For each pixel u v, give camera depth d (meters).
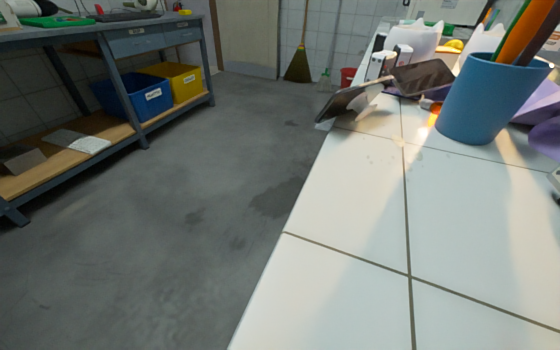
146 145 1.682
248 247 1.098
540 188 0.242
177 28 1.655
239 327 0.134
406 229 0.193
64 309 0.867
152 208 1.260
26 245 1.065
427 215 0.206
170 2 3.152
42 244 1.070
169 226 1.172
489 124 0.284
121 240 1.099
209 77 2.140
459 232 0.192
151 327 0.830
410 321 0.139
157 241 1.102
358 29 2.530
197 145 1.761
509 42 0.251
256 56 2.912
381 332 0.134
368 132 0.321
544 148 0.303
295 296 0.147
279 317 0.138
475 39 0.503
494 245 0.184
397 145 0.297
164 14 1.720
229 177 1.486
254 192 1.389
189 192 1.367
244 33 2.799
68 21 1.108
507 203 0.222
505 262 0.173
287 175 1.524
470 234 0.191
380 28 1.262
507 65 0.246
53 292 0.912
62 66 1.503
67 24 1.107
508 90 0.256
